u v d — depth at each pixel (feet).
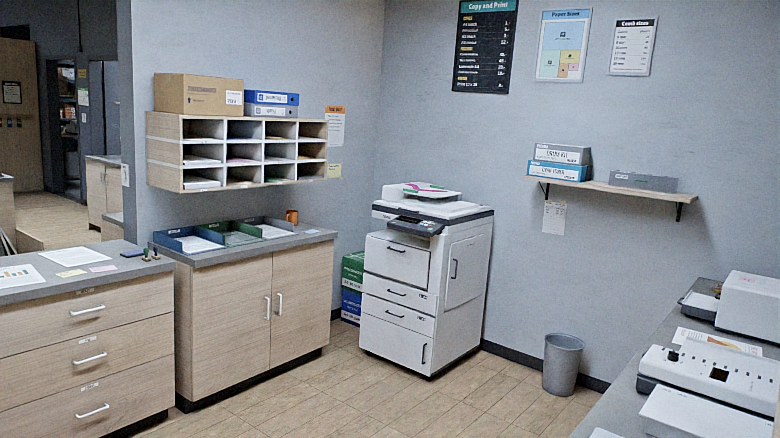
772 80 9.076
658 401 5.076
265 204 11.817
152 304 8.679
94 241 19.944
